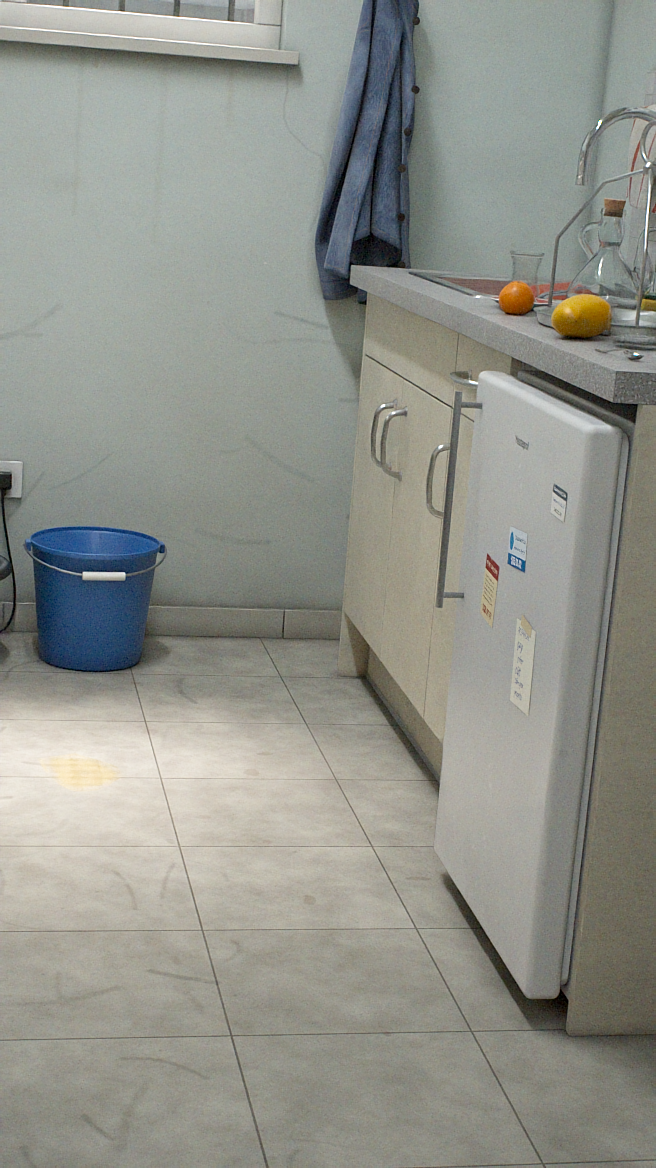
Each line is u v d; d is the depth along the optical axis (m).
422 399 3.409
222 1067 2.338
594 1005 2.488
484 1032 2.485
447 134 4.164
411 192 4.181
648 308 3.218
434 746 3.503
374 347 3.829
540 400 2.529
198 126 4.059
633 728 2.397
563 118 4.203
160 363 4.172
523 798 2.529
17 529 4.205
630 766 2.410
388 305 3.712
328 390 4.258
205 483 4.259
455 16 4.103
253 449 4.260
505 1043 2.459
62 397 4.150
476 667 2.780
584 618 2.374
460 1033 2.477
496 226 4.236
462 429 3.126
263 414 4.244
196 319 4.162
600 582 2.366
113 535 4.161
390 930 2.786
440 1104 2.289
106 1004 2.482
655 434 2.304
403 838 3.163
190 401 4.206
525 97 4.176
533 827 2.481
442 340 3.277
